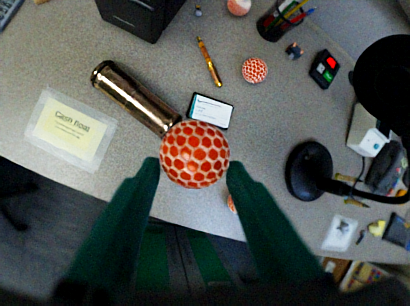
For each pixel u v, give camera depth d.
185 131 0.132
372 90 0.216
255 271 1.395
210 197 0.440
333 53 0.516
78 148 0.352
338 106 0.534
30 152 0.323
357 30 0.408
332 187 0.432
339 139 0.545
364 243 0.659
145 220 0.106
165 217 0.415
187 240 0.790
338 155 0.550
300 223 0.528
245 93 0.442
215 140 0.134
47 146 0.333
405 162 0.591
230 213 0.459
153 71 0.381
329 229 0.572
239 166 0.145
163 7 0.276
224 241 1.289
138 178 0.113
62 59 0.325
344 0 0.345
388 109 0.209
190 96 0.407
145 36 0.341
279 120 0.474
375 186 0.582
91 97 0.351
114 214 0.079
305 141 0.504
